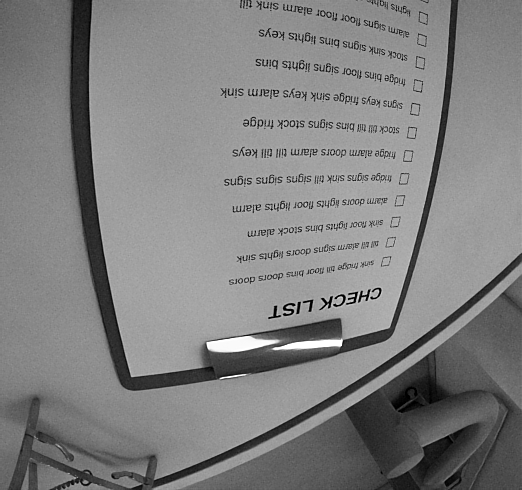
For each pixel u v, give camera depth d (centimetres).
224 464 32.6
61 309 19.1
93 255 18.0
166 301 20.6
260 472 246.8
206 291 21.2
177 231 18.8
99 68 13.7
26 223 16.2
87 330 20.3
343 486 331.8
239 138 17.5
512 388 116.5
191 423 27.6
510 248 31.6
